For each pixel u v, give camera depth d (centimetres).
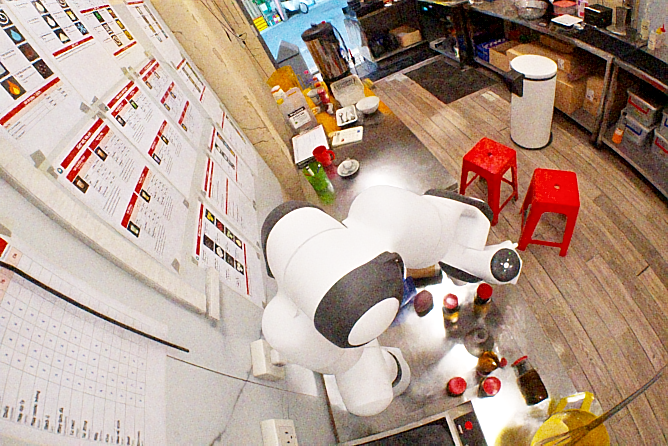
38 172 26.9
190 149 77.5
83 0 44.6
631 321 101.4
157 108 67.2
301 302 30.6
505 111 232.8
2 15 22.2
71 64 38.8
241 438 43.2
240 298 69.6
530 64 154.8
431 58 341.8
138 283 40.5
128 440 24.7
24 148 26.4
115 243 37.2
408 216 33.6
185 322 47.0
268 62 301.4
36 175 26.5
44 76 31.8
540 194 128.5
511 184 177.9
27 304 21.3
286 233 34.1
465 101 263.0
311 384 82.0
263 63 300.8
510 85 170.5
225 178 93.7
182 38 100.8
